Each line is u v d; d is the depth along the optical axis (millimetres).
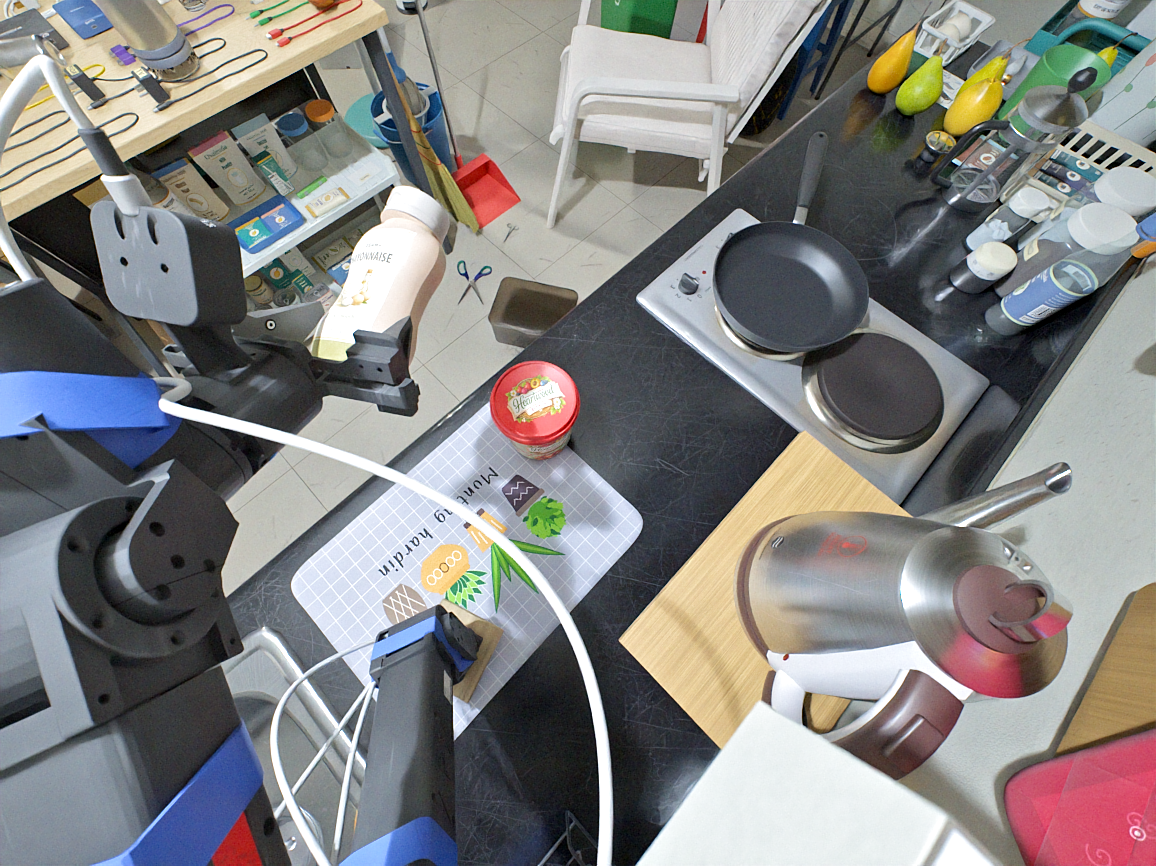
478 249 1803
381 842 247
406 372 263
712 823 84
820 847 62
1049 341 606
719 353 660
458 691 496
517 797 474
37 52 887
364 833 255
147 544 139
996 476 494
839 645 282
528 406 506
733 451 612
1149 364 440
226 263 189
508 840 461
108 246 177
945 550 246
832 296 673
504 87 2142
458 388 1587
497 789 476
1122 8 859
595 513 577
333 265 1571
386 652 380
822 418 625
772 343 599
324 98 1596
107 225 174
